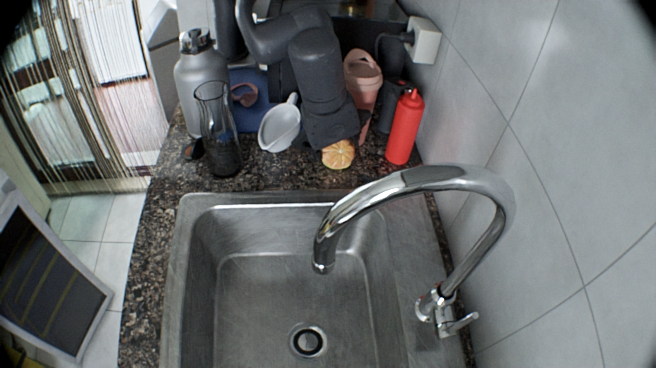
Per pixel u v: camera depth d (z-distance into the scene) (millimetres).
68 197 1669
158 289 526
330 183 703
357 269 775
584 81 253
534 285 361
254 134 778
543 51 312
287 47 475
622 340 194
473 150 525
